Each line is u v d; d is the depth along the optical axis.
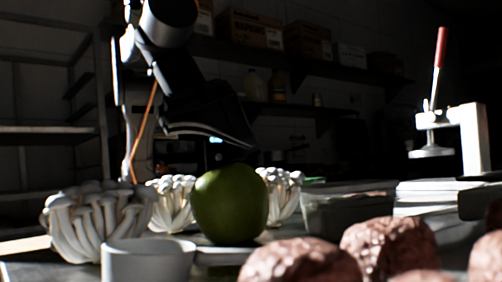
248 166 0.432
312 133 3.160
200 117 0.483
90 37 1.545
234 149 2.612
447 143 4.907
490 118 6.020
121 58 0.670
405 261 0.183
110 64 2.077
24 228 1.316
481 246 0.150
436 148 0.970
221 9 2.600
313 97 2.809
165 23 0.418
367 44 3.780
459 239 0.328
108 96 1.820
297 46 2.771
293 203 0.527
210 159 1.893
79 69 1.967
